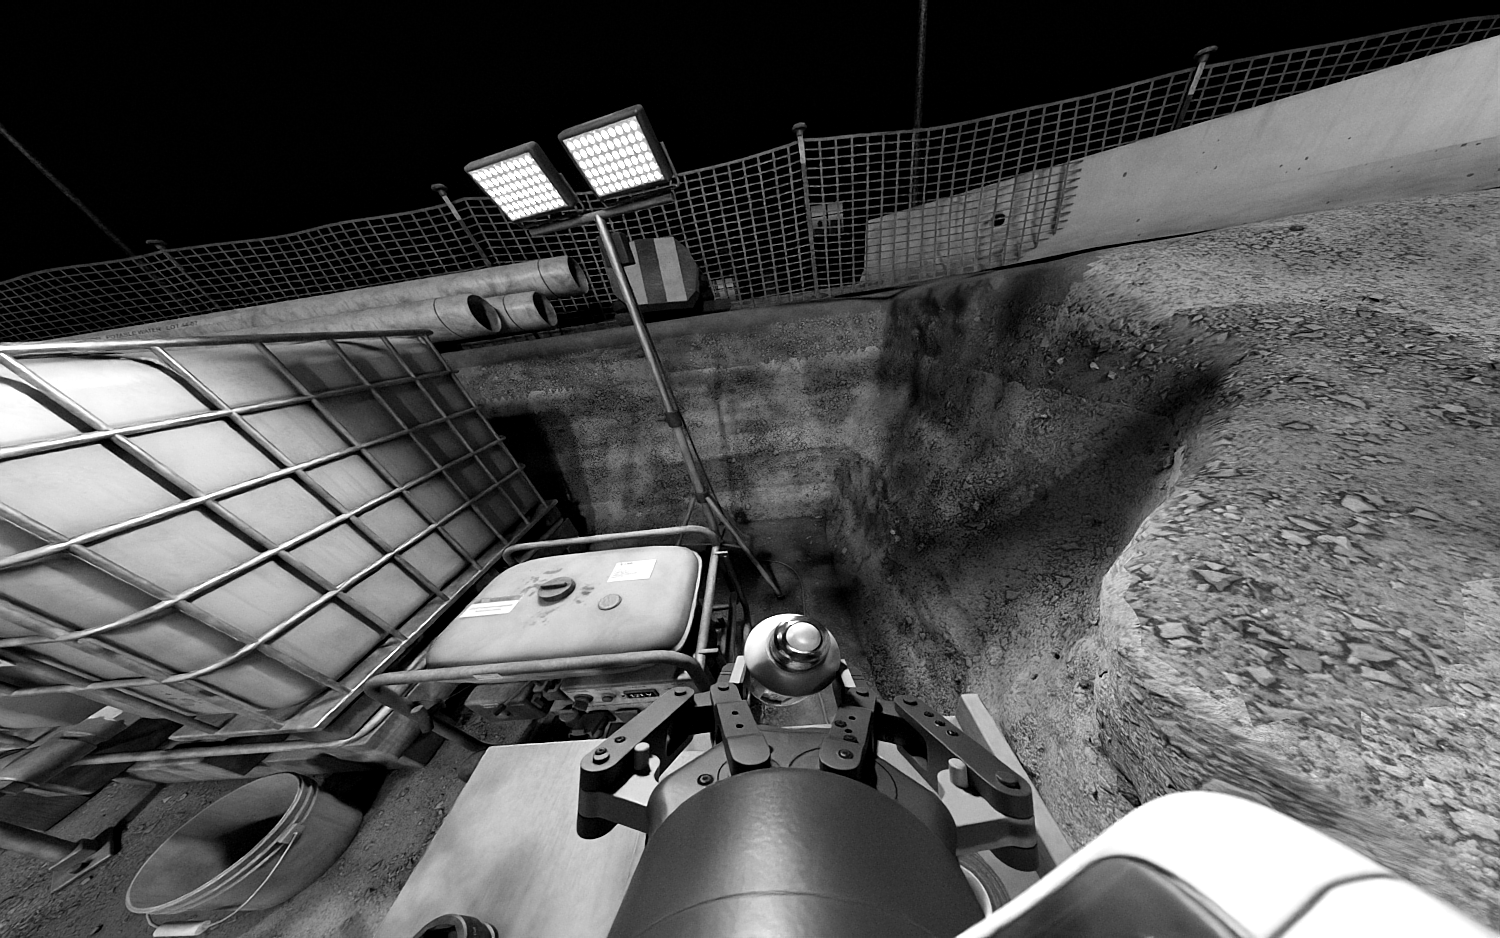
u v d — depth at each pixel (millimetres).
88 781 995
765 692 213
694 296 1909
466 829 299
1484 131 1757
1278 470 334
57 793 988
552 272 2382
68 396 621
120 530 632
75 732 805
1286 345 453
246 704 797
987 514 937
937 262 3328
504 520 1520
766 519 2086
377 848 897
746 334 1930
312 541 899
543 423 2179
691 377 2020
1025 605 772
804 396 2022
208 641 720
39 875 940
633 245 1893
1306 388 396
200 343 764
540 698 897
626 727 137
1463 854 157
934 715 145
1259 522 293
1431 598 235
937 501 1130
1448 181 1806
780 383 2006
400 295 2453
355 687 908
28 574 571
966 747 125
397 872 849
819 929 53
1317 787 182
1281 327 477
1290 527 286
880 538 1416
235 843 874
